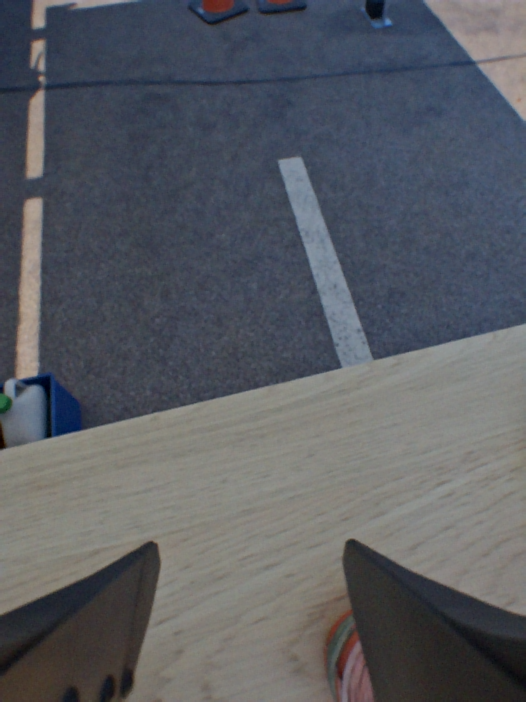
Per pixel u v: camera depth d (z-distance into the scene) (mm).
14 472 326
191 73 2085
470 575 283
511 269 1460
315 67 2074
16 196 1715
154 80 2068
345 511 305
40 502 315
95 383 1309
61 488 319
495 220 1568
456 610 71
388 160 1740
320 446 328
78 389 1302
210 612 278
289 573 287
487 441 325
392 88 1972
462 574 283
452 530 296
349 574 125
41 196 1710
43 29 2326
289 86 2007
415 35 2177
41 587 288
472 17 2237
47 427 1073
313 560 291
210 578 288
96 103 1995
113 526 305
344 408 341
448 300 1409
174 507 310
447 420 334
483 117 1850
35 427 1035
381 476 315
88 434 338
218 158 1780
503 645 54
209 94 1998
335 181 1692
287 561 291
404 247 1521
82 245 1578
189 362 1333
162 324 1402
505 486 309
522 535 293
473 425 331
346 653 197
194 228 1598
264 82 2029
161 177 1738
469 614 69
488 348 362
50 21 2365
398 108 1900
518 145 1757
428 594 79
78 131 1900
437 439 327
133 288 1476
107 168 1776
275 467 321
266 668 263
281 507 308
